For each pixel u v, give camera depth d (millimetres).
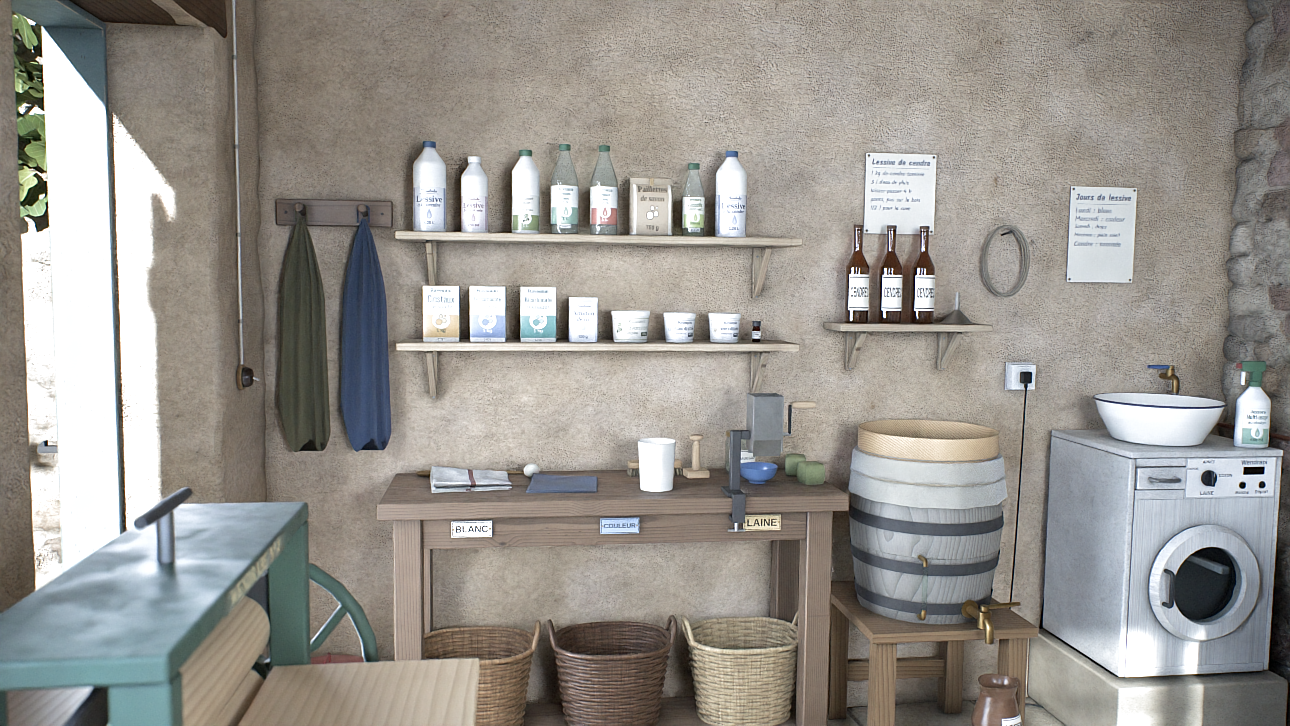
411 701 1253
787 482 3031
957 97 3276
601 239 2919
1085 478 3171
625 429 3222
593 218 2985
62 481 2533
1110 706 2989
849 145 3228
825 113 3221
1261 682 3011
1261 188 3335
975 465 2849
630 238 2930
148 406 2571
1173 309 3455
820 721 2926
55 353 2505
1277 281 3261
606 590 3251
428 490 2857
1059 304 3390
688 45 3139
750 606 3330
